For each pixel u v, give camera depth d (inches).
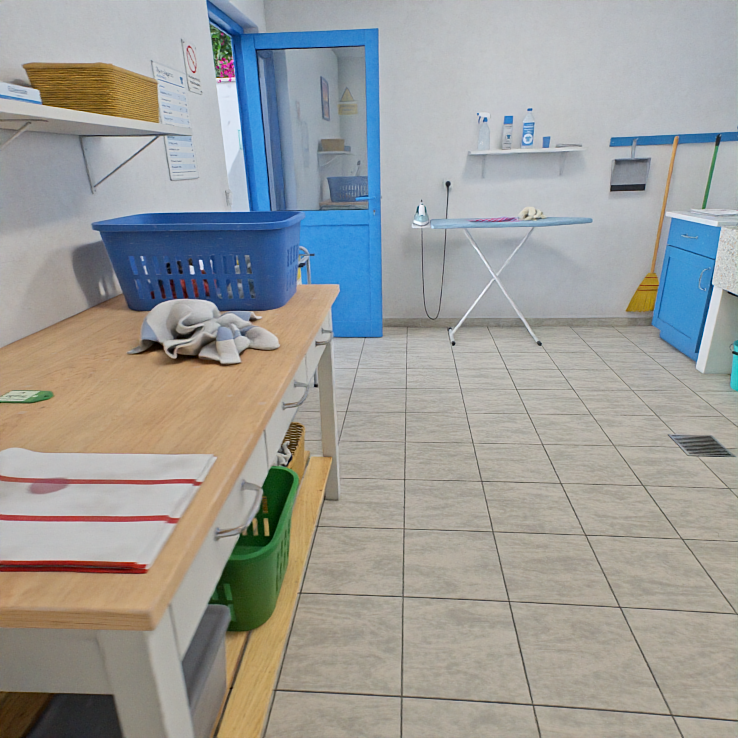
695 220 130.94
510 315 170.23
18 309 54.34
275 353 48.45
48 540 24.44
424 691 54.62
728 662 57.38
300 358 48.72
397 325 173.91
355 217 150.71
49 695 46.74
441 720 51.86
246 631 52.04
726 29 139.25
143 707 24.53
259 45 137.09
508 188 156.46
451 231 162.07
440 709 52.86
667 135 147.98
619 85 145.17
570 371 134.11
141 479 29.05
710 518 79.39
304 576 69.94
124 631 22.90
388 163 156.37
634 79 144.44
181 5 92.94
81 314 62.88
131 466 30.31
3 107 36.87
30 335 55.40
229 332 46.60
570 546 74.13
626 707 52.86
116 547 23.82
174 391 40.81
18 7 54.95
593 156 151.82
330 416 79.73
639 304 162.97
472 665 57.24
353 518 80.85
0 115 39.09
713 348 128.00
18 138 54.54
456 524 78.97
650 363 137.97
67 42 62.40
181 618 26.58
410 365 140.72
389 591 67.08
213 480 29.15
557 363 139.54
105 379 43.47
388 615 63.60
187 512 26.54
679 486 87.04
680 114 146.66
